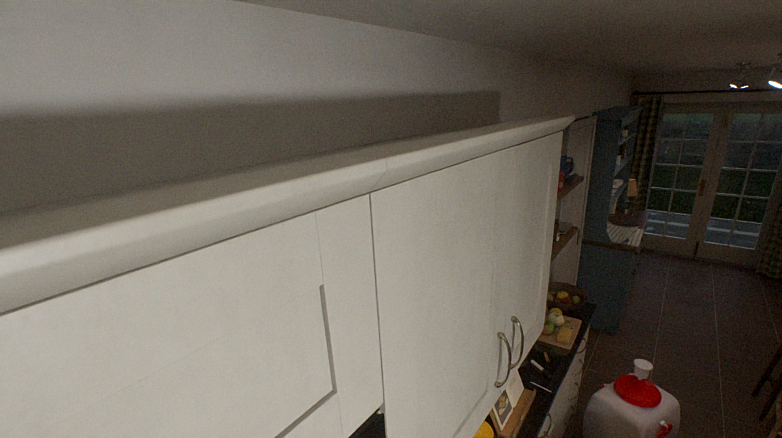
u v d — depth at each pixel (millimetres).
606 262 3396
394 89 1036
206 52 628
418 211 566
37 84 472
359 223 465
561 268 2943
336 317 460
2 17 436
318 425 467
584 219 3416
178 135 617
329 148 885
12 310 226
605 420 2196
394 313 561
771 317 3675
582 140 2793
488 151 715
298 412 446
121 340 274
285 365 417
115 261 251
